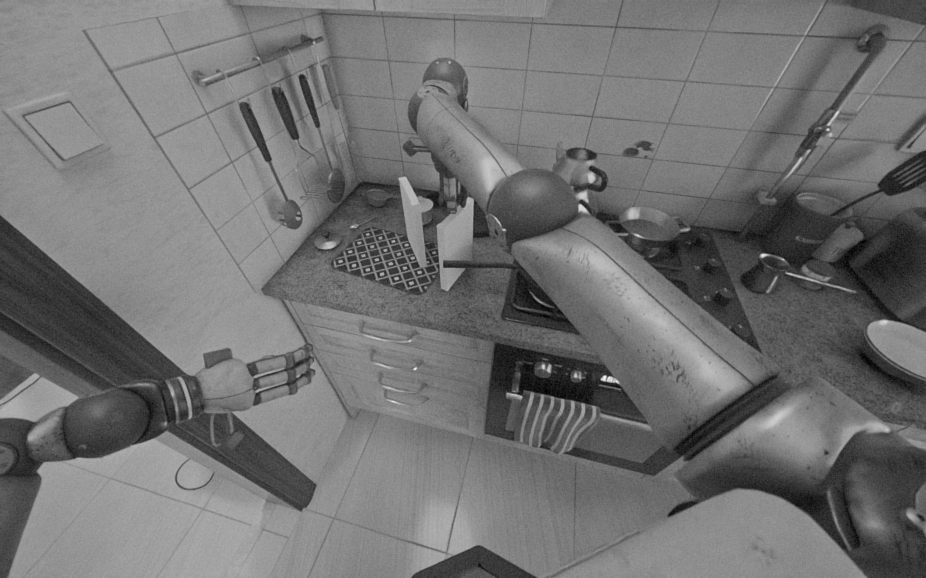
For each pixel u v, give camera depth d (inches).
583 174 33.67
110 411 14.77
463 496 53.14
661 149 37.89
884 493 6.34
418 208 32.05
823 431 7.02
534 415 34.93
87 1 19.06
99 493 53.21
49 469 55.60
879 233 34.75
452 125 17.42
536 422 35.85
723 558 4.54
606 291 10.63
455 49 35.86
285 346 41.02
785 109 32.78
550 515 51.44
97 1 19.46
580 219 13.15
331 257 38.66
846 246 36.74
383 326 36.99
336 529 50.13
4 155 17.13
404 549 48.52
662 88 33.95
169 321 26.77
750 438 7.46
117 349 23.10
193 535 49.54
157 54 22.51
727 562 4.50
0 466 12.51
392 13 34.95
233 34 27.37
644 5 30.03
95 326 21.71
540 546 48.80
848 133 32.92
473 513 51.57
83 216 20.54
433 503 52.46
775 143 34.93
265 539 49.25
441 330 32.70
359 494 53.26
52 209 19.18
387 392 50.08
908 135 31.95
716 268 36.03
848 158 34.33
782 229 37.29
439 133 17.87
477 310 33.23
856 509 6.31
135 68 21.49
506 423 44.79
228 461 35.39
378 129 44.30
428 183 48.25
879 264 34.07
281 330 39.80
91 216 20.91
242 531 49.90
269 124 32.44
